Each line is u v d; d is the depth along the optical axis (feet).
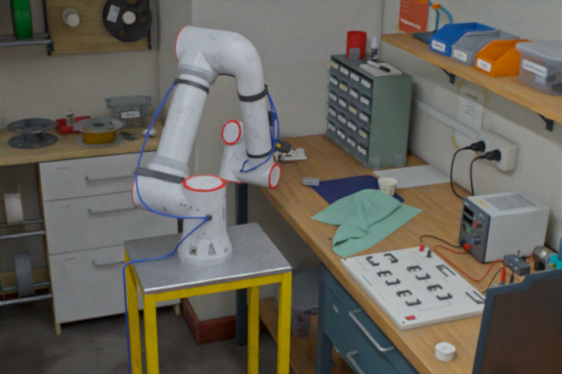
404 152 9.764
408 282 7.032
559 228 7.720
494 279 7.222
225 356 11.201
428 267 7.292
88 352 11.226
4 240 12.077
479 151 8.565
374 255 7.488
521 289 5.101
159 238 7.674
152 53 11.783
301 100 10.600
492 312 4.975
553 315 5.183
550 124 7.611
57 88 11.499
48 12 11.002
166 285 6.857
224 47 7.256
